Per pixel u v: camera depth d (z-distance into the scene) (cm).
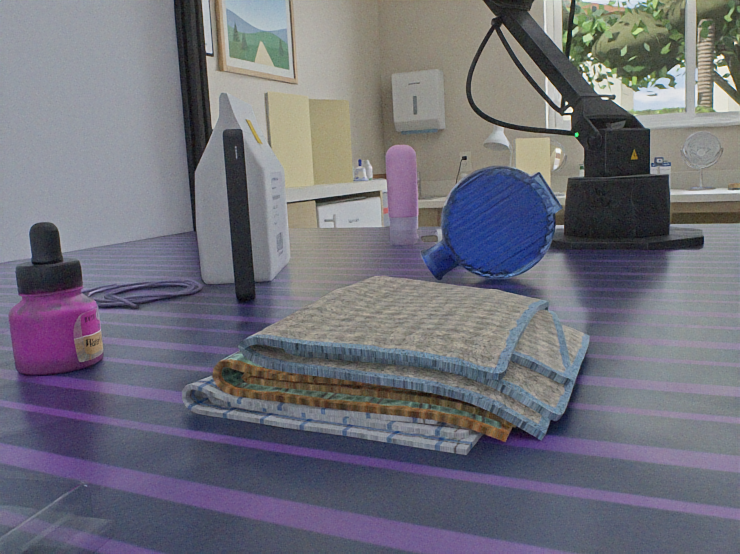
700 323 42.4
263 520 21.1
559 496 21.6
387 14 408.2
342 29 365.8
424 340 29.2
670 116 364.9
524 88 383.9
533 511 20.8
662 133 359.4
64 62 107.6
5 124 98.4
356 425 28.0
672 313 45.5
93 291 65.9
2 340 47.9
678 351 36.7
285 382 30.4
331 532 20.2
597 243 78.1
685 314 45.0
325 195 215.8
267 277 68.1
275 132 210.8
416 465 24.5
